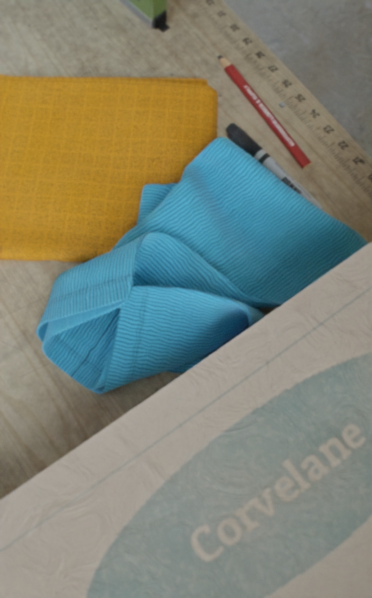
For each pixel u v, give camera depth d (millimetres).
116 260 437
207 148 487
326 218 493
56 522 357
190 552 356
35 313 494
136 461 370
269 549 357
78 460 369
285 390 389
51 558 350
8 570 346
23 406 469
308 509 362
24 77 557
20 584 344
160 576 349
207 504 365
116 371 446
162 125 538
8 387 473
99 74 575
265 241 512
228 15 603
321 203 533
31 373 477
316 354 396
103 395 473
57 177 520
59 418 466
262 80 576
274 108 565
